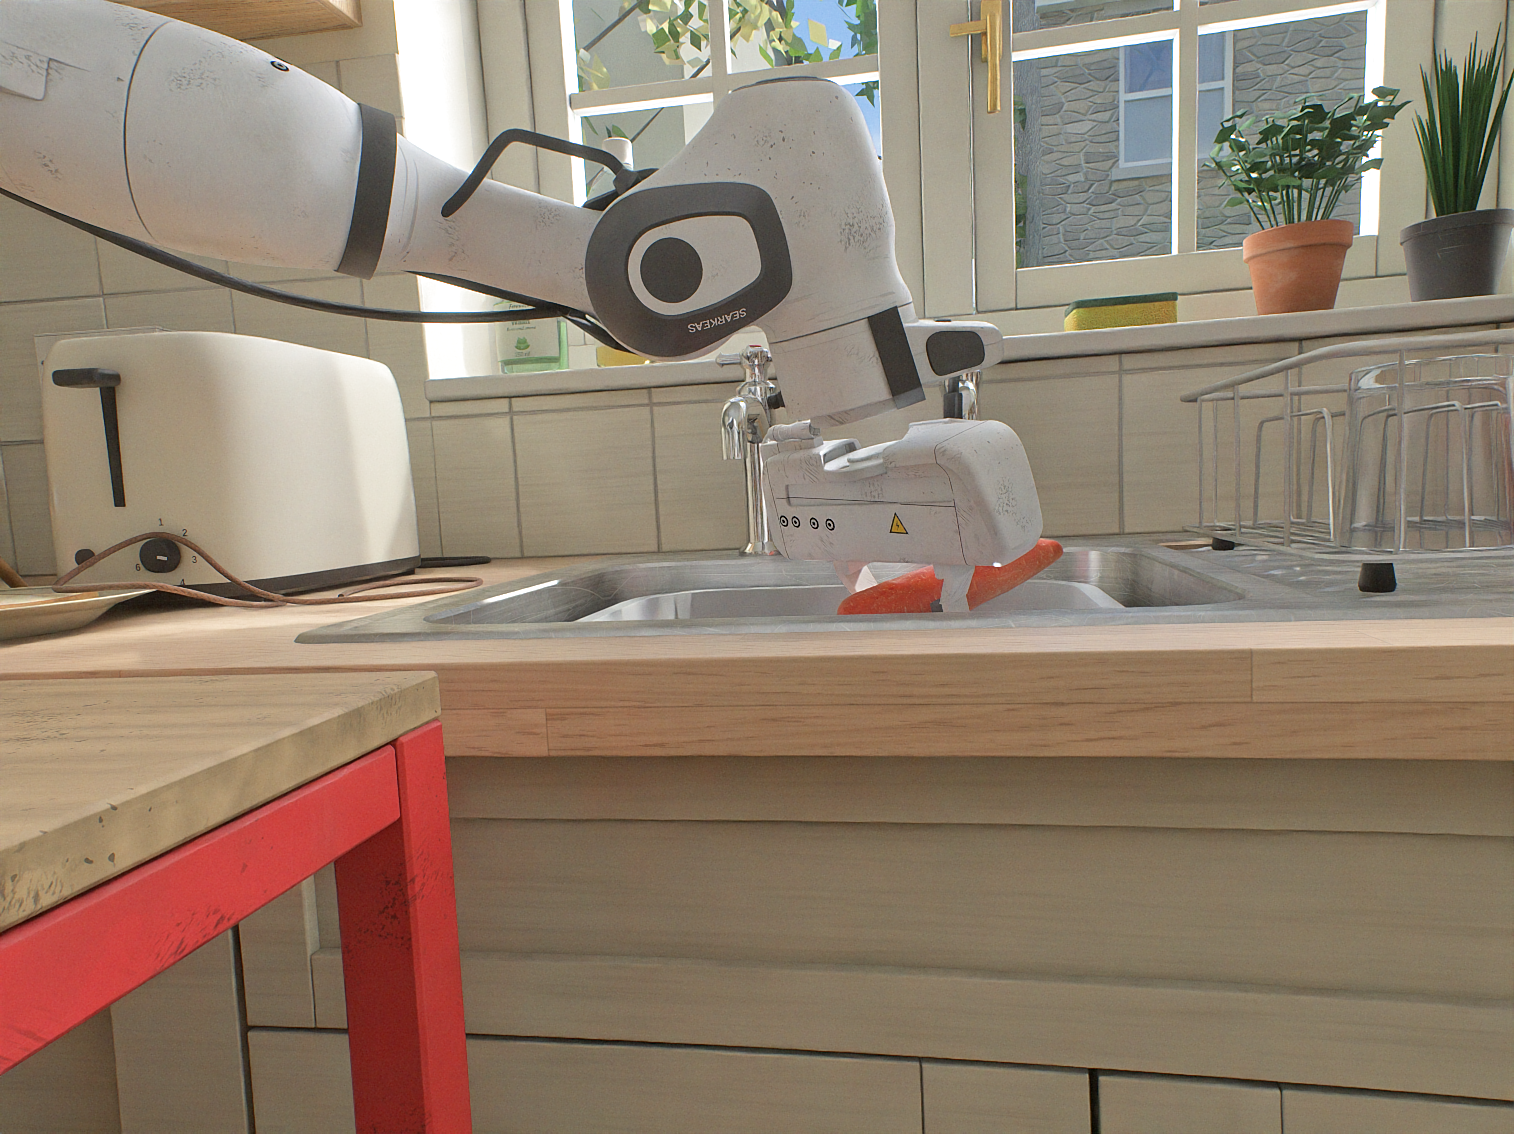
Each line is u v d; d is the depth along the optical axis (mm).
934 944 432
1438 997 396
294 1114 489
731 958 449
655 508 1021
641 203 514
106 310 1106
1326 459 904
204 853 223
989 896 425
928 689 372
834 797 425
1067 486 946
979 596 623
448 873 327
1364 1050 398
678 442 1008
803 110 515
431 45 1090
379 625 522
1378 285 1058
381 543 839
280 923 480
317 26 1021
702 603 819
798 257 532
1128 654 358
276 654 455
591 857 456
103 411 678
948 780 415
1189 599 589
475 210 606
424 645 458
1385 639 356
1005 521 529
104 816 196
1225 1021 406
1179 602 612
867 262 540
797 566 842
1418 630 371
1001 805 412
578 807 446
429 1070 313
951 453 524
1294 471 910
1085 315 939
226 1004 490
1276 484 914
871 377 548
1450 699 341
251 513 699
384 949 309
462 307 1133
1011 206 1125
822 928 440
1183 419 922
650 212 510
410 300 1043
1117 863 414
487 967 463
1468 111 880
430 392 1034
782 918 443
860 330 541
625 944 458
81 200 496
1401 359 461
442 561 979
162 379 675
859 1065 436
